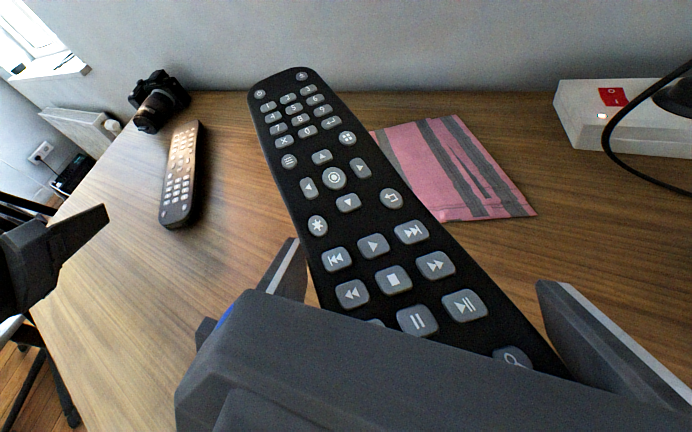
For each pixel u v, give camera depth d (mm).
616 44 245
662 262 178
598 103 229
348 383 52
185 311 297
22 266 175
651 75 249
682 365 151
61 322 360
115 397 268
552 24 257
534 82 300
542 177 238
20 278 174
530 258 207
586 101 234
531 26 265
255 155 414
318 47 406
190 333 279
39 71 1270
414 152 302
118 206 478
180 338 280
